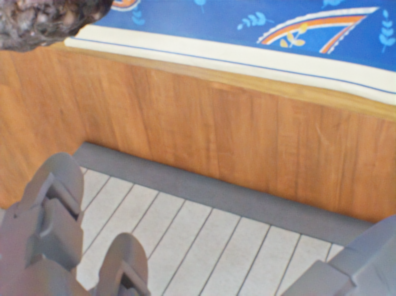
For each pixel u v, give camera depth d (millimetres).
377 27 296
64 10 312
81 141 1935
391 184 1410
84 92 1742
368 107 336
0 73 1890
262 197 1652
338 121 1356
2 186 2495
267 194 1659
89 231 1618
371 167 1404
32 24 313
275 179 1605
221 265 1486
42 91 1844
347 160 1427
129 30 384
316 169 1501
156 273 1485
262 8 323
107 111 1752
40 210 206
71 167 248
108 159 1842
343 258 147
